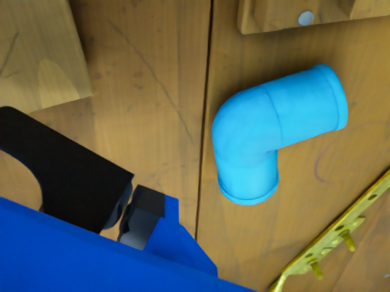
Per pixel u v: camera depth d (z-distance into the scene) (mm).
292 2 205
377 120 308
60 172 154
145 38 206
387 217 434
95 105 226
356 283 555
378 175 366
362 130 311
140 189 158
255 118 226
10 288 86
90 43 199
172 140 261
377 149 336
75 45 174
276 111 227
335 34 238
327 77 232
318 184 346
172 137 259
